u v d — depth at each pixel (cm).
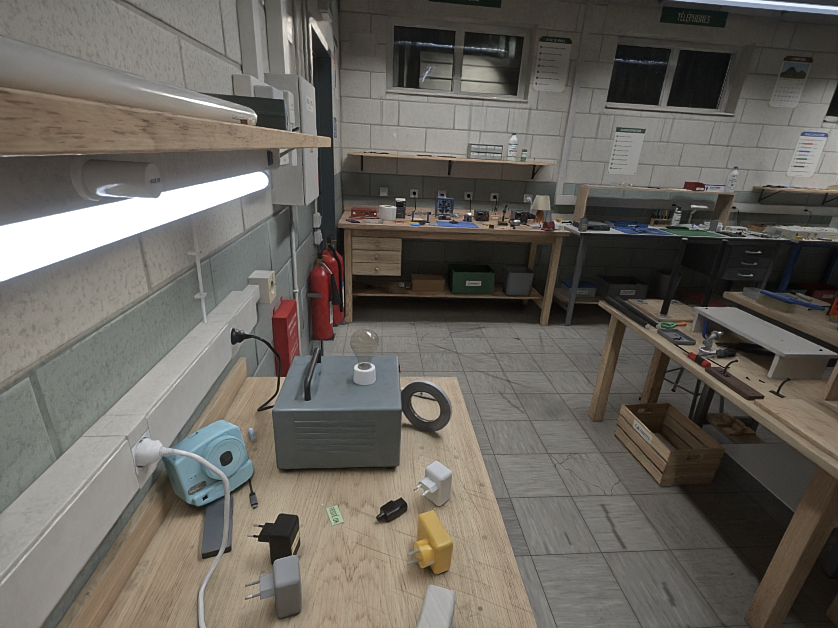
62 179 23.6
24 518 42.4
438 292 408.8
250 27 110.2
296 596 57.3
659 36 384.0
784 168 435.1
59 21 49.9
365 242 356.6
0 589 36.8
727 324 184.4
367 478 83.1
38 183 22.0
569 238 441.5
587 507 196.4
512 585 64.3
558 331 390.6
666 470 207.5
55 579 43.0
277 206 154.0
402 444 93.1
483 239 367.0
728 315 195.2
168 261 75.6
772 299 198.2
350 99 375.5
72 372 52.6
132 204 33.8
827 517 127.1
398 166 399.8
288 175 143.2
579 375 314.2
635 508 197.5
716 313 197.0
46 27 48.0
